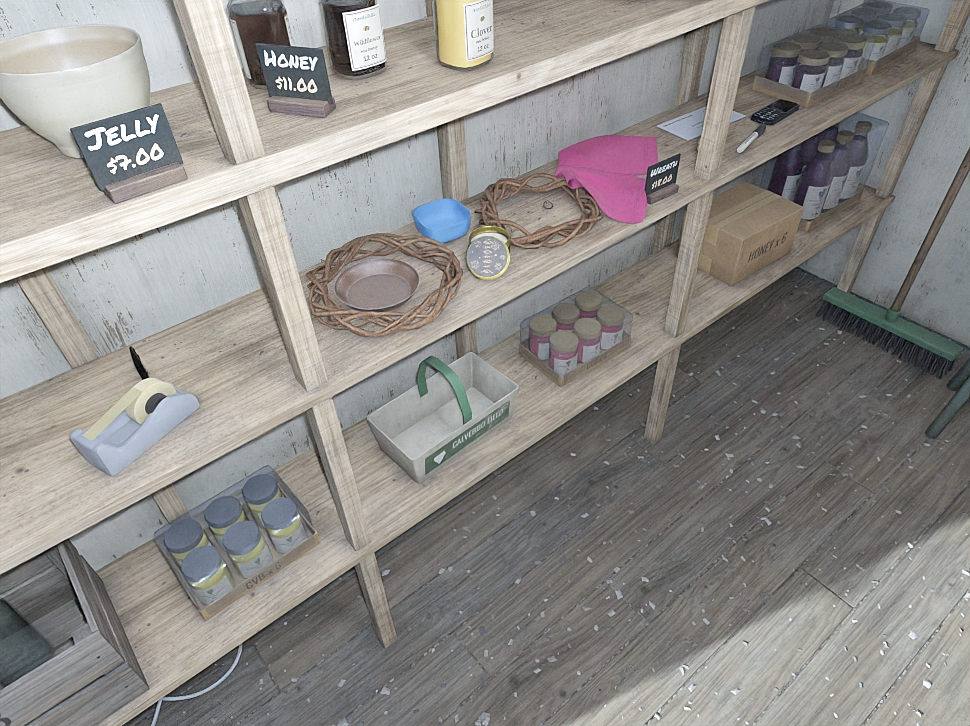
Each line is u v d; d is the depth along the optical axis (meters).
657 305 1.846
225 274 1.207
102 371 1.071
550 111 1.510
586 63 1.012
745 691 1.516
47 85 0.713
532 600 1.684
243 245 1.200
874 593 1.673
